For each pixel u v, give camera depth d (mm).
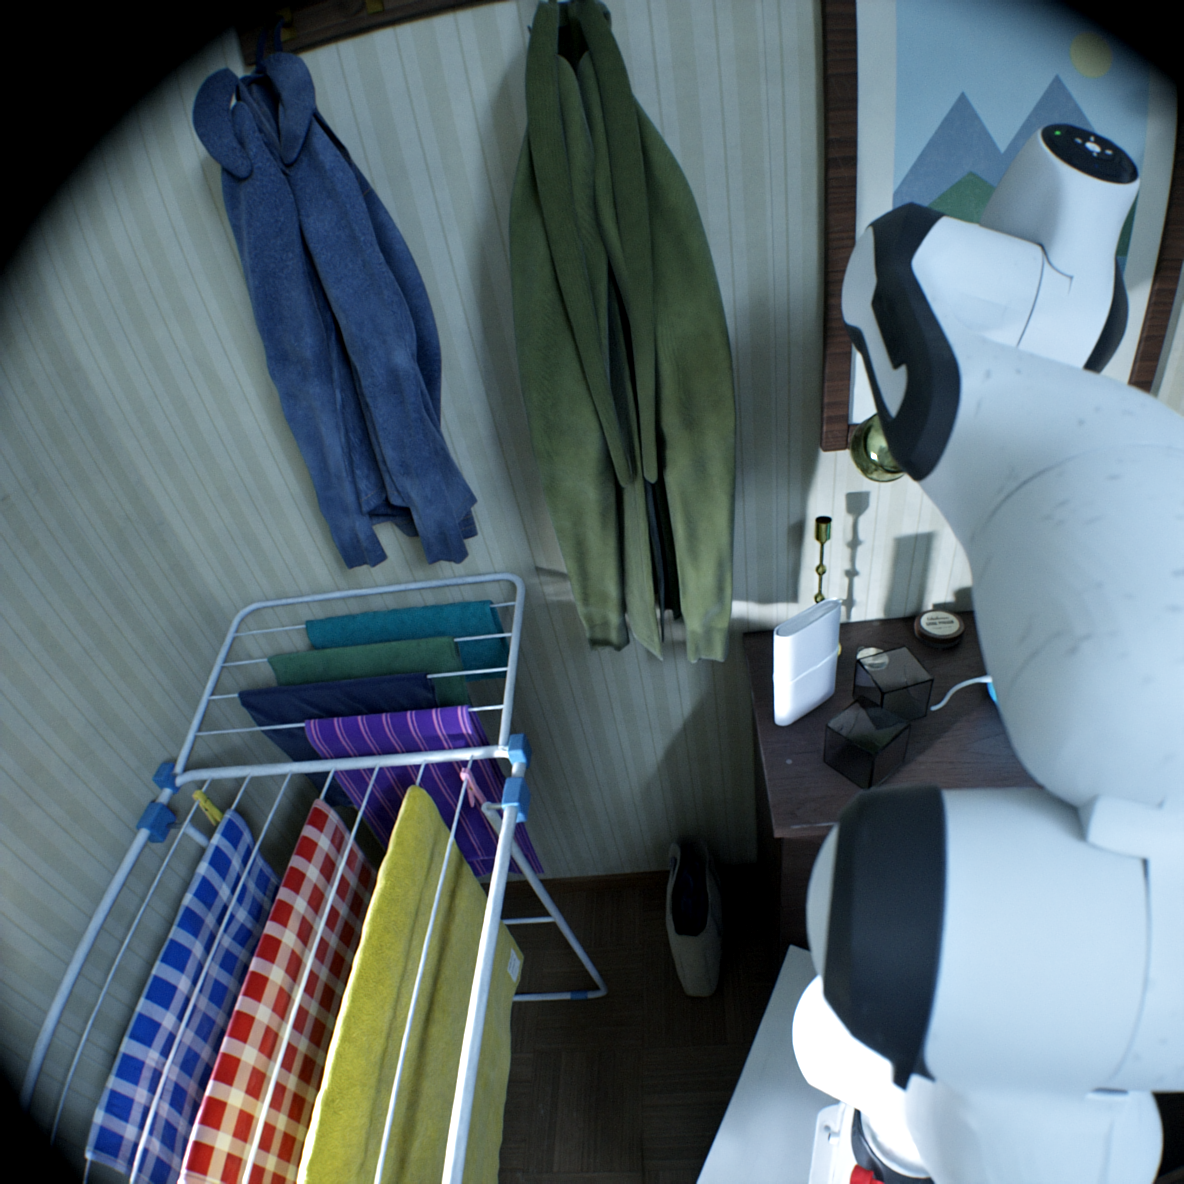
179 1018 687
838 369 843
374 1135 618
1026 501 245
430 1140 730
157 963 694
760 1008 1456
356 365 701
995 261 386
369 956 681
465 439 920
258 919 864
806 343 842
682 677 1231
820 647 931
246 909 842
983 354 293
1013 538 243
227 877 817
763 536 1033
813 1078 494
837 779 909
